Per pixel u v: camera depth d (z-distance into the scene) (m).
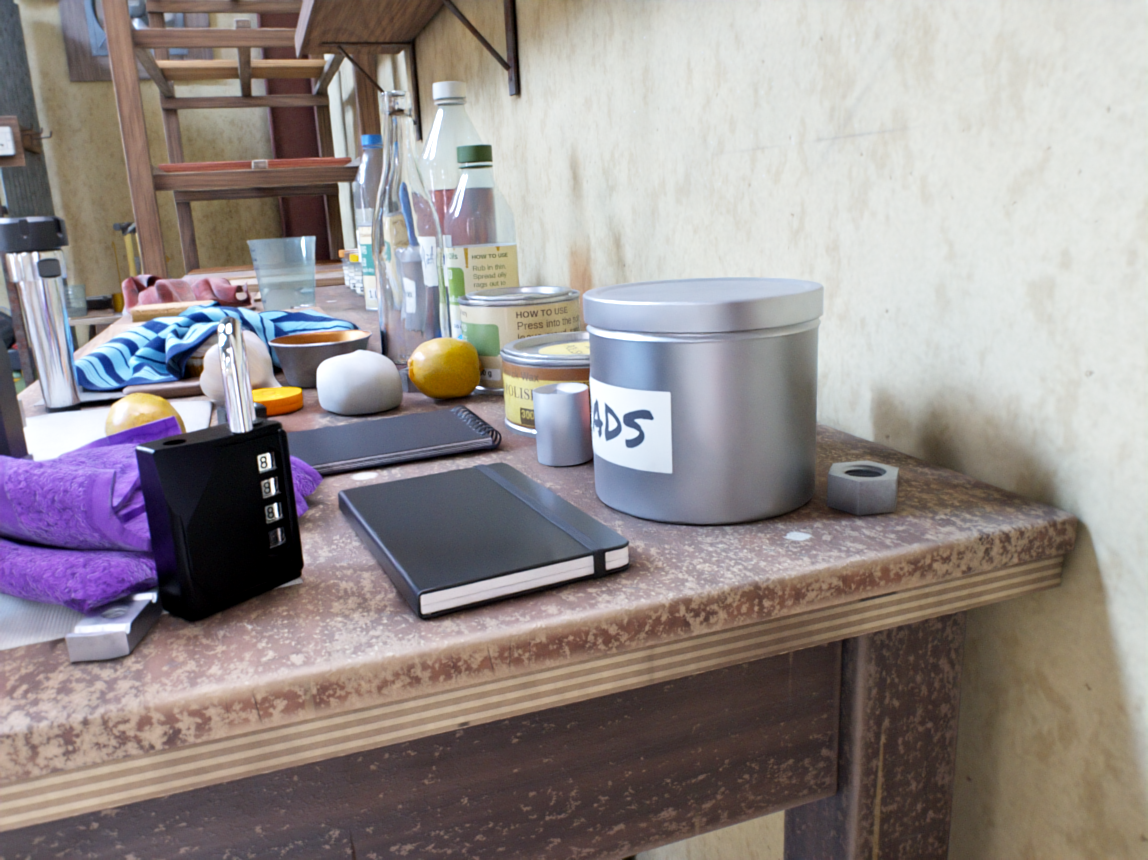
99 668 0.298
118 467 0.414
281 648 0.306
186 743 0.281
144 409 0.509
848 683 0.416
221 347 0.310
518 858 0.382
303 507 0.432
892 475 0.404
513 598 0.336
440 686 0.305
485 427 0.549
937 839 0.449
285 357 0.762
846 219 0.525
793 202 0.574
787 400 0.393
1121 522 0.375
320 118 2.917
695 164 0.693
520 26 1.060
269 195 2.897
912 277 0.478
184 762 0.286
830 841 0.449
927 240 0.464
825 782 0.431
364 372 0.643
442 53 1.468
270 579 0.352
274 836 0.343
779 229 0.594
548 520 0.383
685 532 0.394
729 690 0.399
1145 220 0.347
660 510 0.403
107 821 0.320
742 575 0.346
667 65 0.716
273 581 0.354
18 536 0.344
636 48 0.766
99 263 3.862
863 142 0.502
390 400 0.657
